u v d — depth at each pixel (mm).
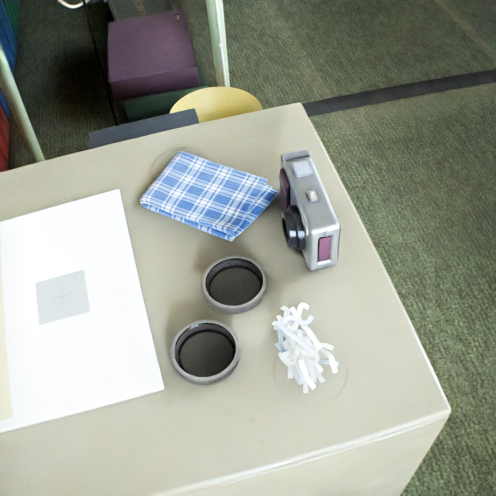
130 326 520
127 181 636
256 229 585
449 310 1341
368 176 1616
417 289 1382
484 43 2009
